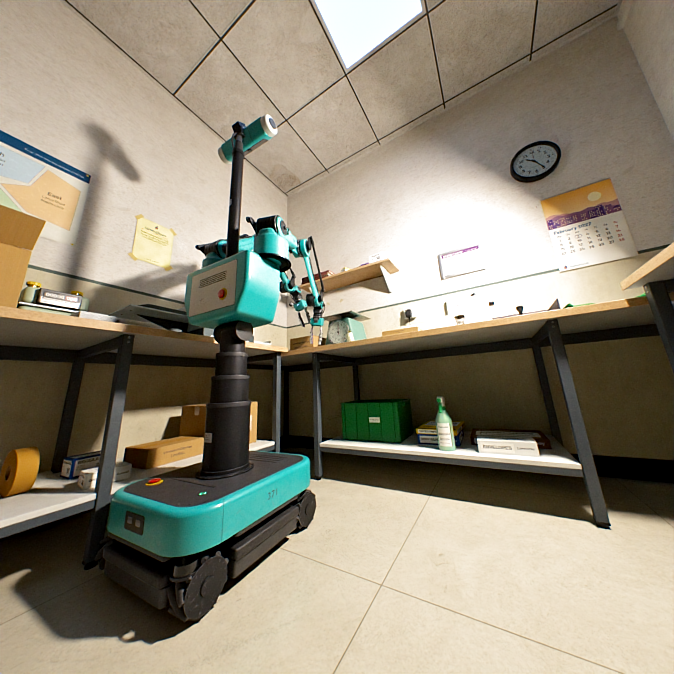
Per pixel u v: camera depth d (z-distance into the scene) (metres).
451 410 1.693
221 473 0.855
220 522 0.652
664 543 0.765
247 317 0.972
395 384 1.921
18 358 1.061
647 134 1.432
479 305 1.359
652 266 0.718
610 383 1.330
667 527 0.841
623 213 1.424
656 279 0.802
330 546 0.838
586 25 1.650
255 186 2.558
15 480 0.828
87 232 1.368
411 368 1.881
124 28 1.550
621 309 0.921
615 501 1.027
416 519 0.974
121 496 0.745
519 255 1.651
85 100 1.455
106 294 1.395
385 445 1.346
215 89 1.887
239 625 0.573
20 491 0.852
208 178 2.089
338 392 2.165
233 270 0.950
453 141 2.033
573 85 1.666
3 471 0.878
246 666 0.487
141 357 1.436
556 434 1.351
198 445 1.283
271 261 1.056
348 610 0.596
